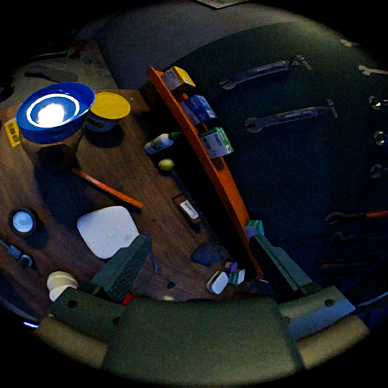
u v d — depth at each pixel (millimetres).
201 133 291
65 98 71
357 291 318
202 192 501
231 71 202
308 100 178
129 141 311
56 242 154
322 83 128
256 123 269
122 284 54
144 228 318
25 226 97
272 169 334
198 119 276
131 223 262
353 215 265
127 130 306
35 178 137
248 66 176
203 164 313
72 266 162
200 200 506
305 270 523
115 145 280
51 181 165
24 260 76
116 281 51
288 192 350
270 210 418
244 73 190
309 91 161
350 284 402
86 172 226
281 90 192
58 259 145
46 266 118
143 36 141
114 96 200
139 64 262
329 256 394
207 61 196
